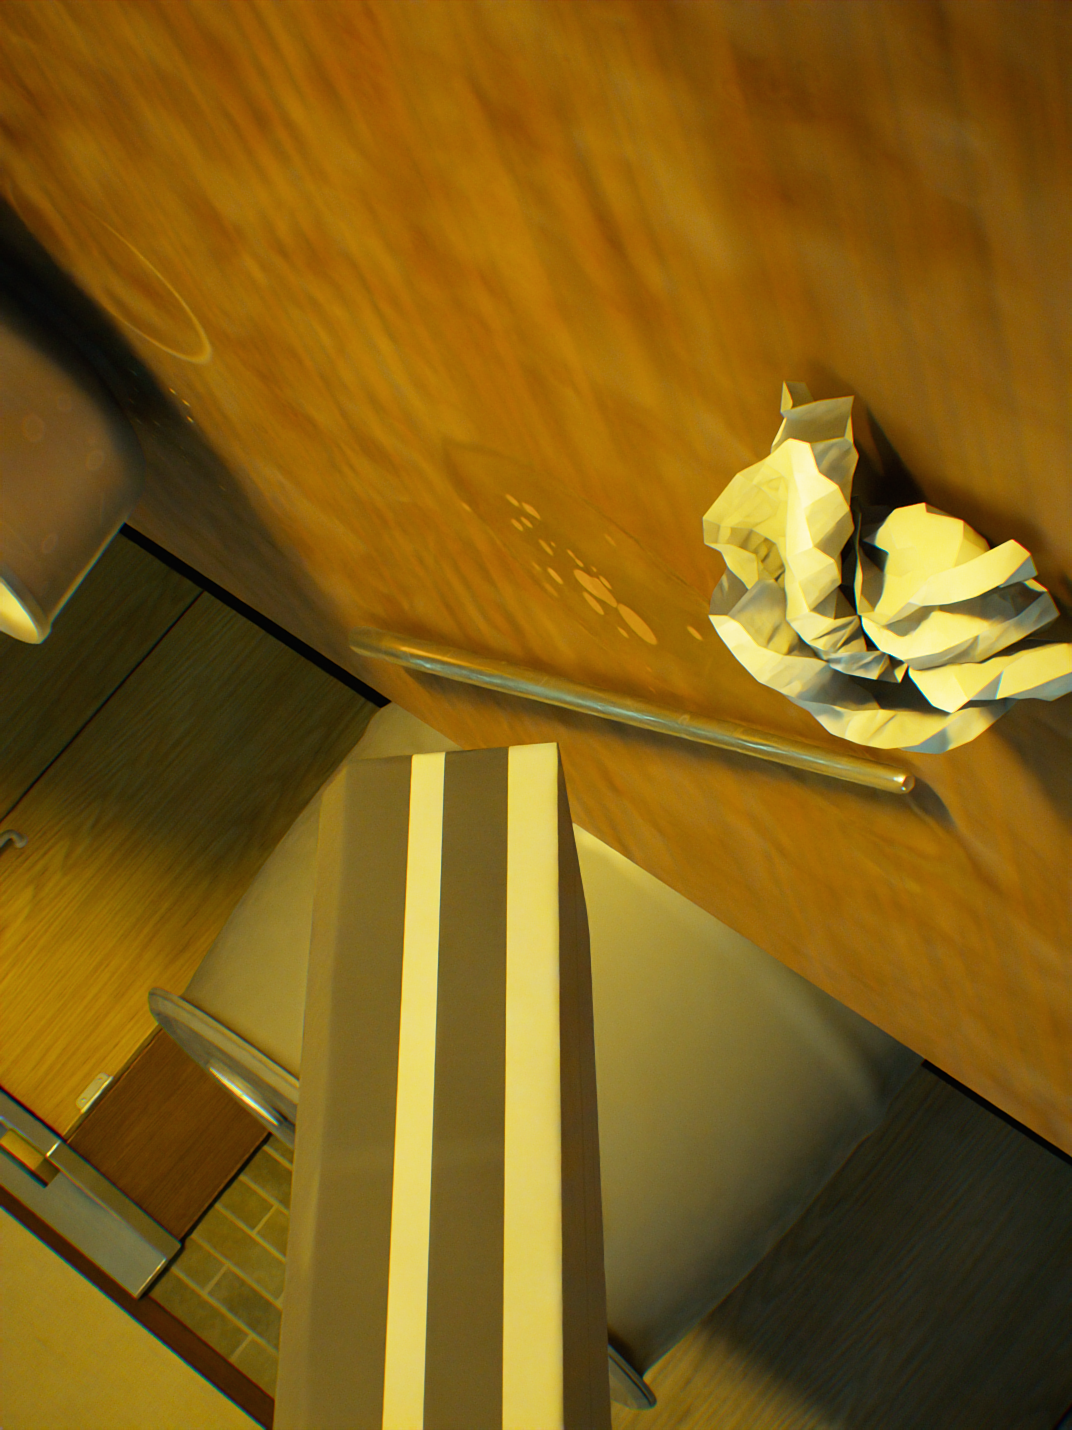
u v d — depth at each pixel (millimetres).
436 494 597
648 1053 1974
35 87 555
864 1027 2059
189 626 4222
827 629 425
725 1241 2053
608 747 670
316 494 662
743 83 359
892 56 330
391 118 447
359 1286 154
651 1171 1987
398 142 453
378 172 469
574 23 377
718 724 581
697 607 539
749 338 423
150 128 529
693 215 401
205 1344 4250
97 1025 3969
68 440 669
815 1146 2076
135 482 695
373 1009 168
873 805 568
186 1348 4253
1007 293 358
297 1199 160
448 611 667
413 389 550
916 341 386
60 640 4262
